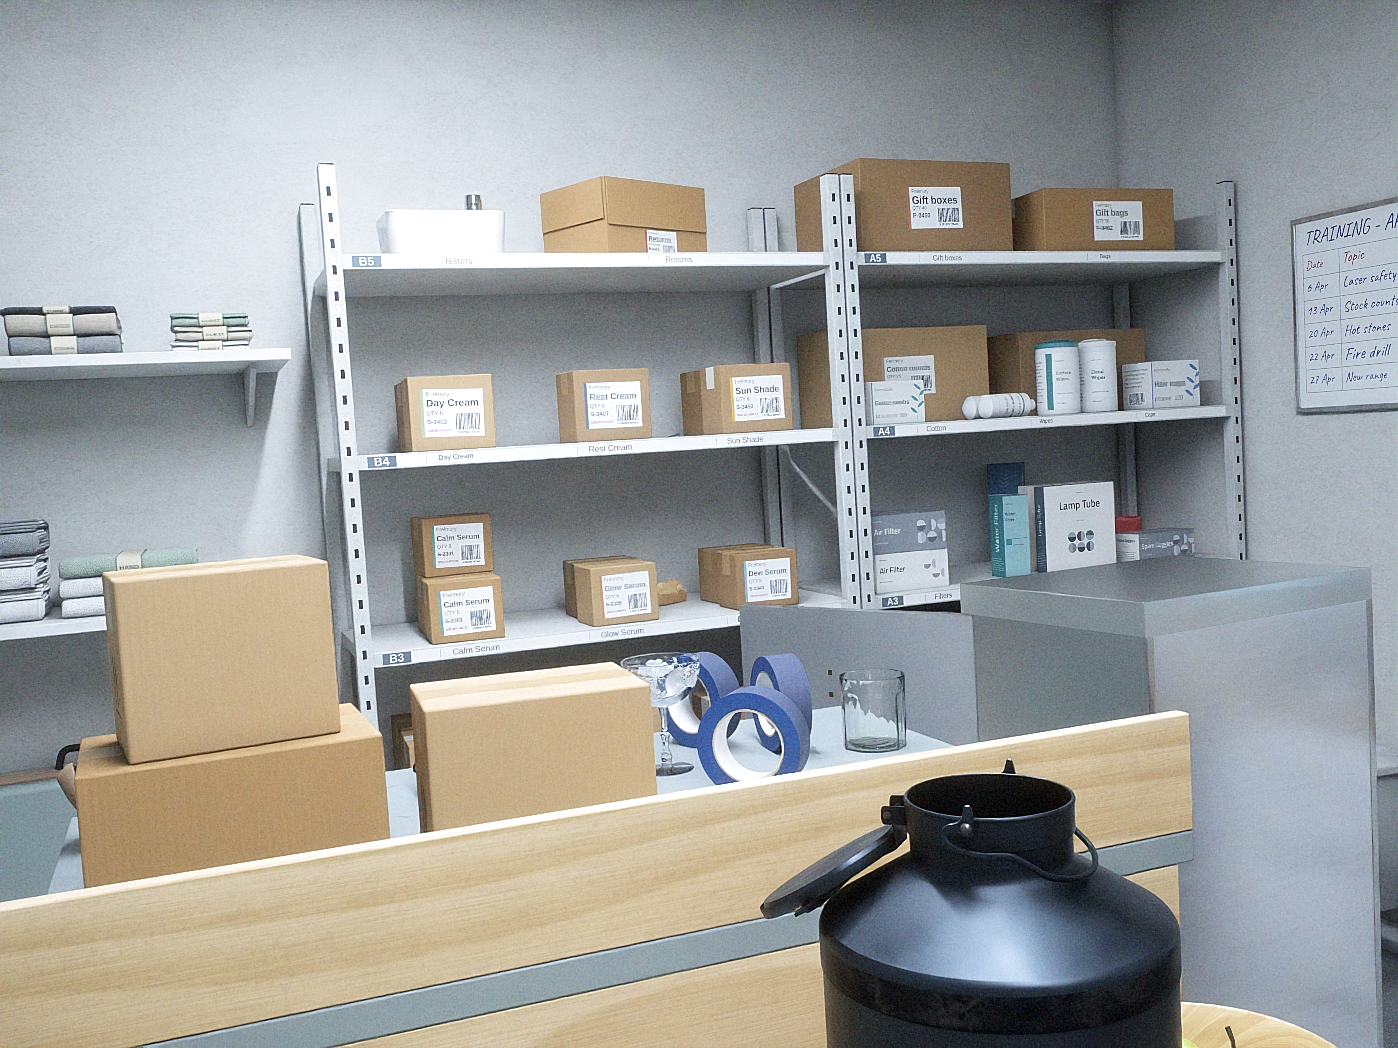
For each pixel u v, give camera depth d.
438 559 2.780
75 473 2.781
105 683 2.819
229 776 1.070
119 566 2.548
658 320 3.245
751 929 1.056
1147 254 3.226
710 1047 1.047
